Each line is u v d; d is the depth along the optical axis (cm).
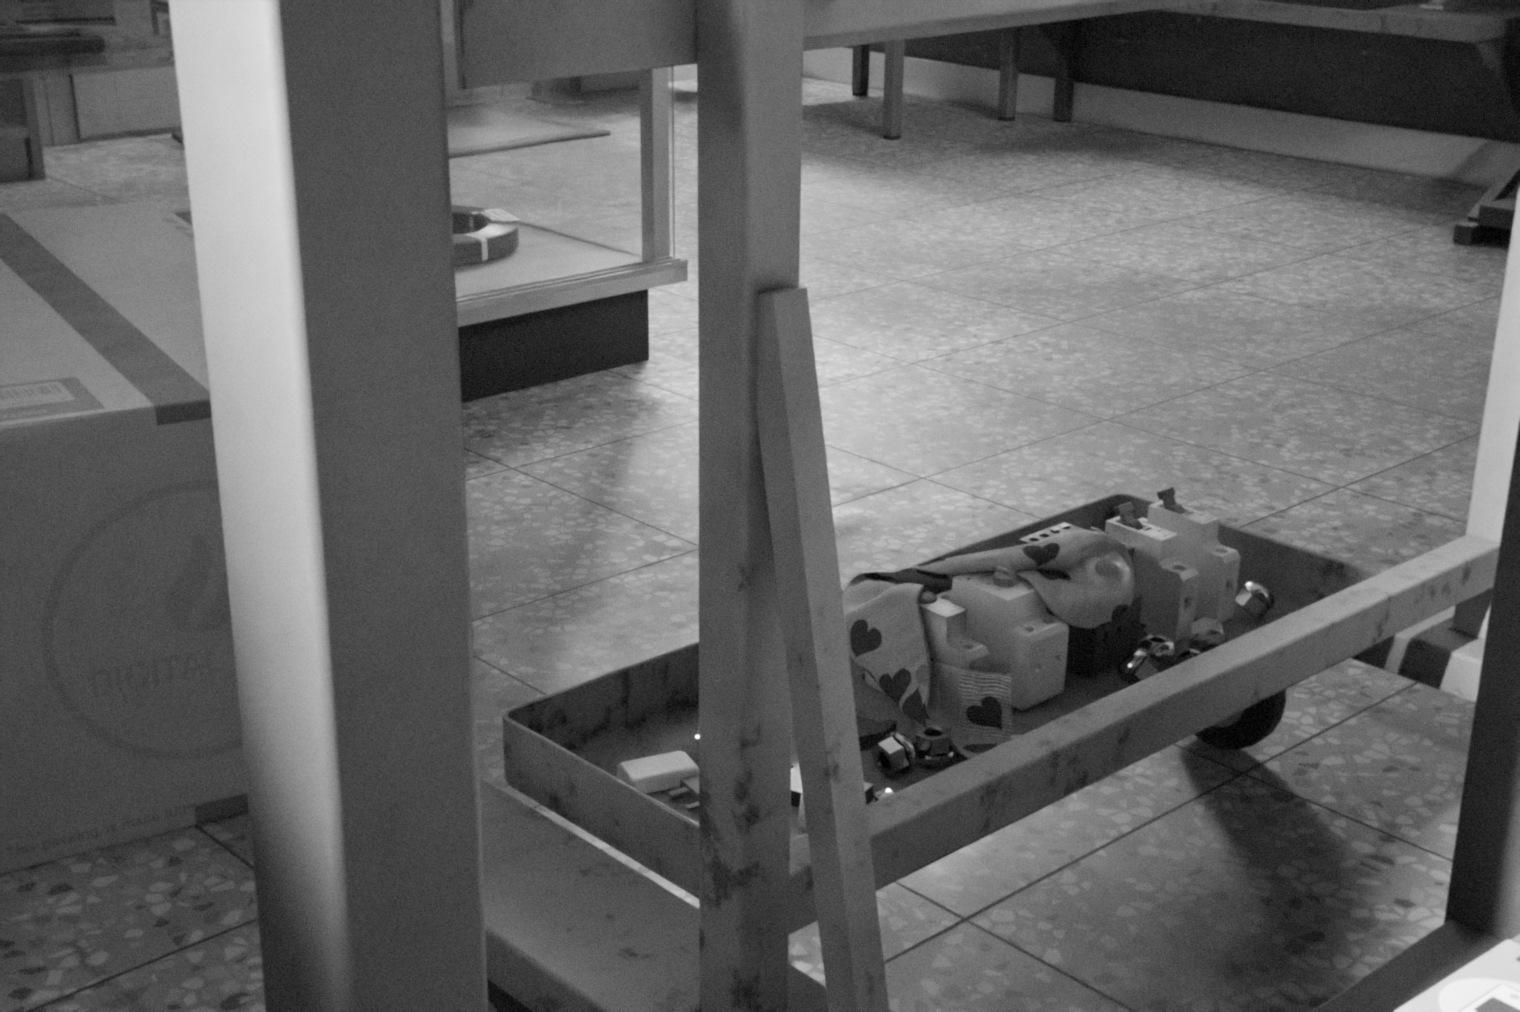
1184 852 136.5
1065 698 122.9
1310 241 312.1
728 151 76.0
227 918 127.5
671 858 101.6
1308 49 372.0
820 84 458.5
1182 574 128.8
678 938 97.2
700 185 77.6
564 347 237.0
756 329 78.1
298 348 40.7
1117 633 125.9
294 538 42.5
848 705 81.8
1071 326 264.0
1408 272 293.4
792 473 78.6
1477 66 349.4
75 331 143.5
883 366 245.6
